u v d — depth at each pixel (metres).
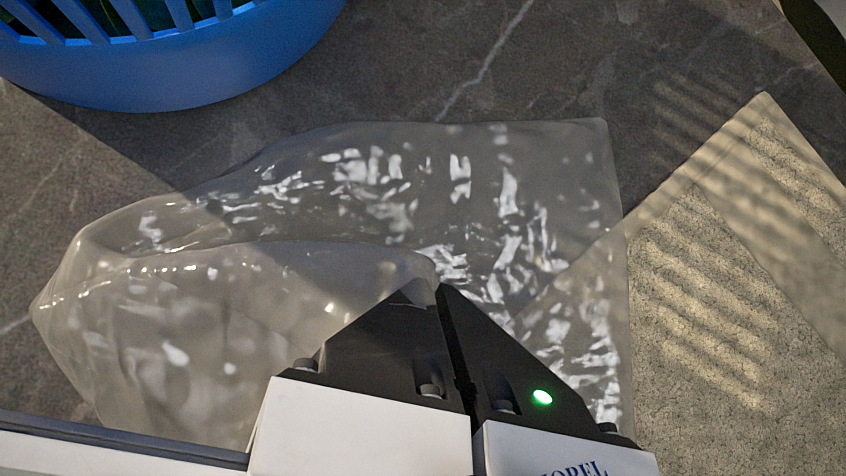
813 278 0.323
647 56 0.328
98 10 0.214
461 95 0.304
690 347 0.303
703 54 0.335
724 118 0.332
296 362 0.128
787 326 0.315
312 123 0.287
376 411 0.121
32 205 0.258
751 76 0.339
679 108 0.327
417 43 0.303
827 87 0.349
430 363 0.147
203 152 0.275
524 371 0.156
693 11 0.338
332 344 0.138
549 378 0.157
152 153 0.271
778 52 0.345
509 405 0.139
